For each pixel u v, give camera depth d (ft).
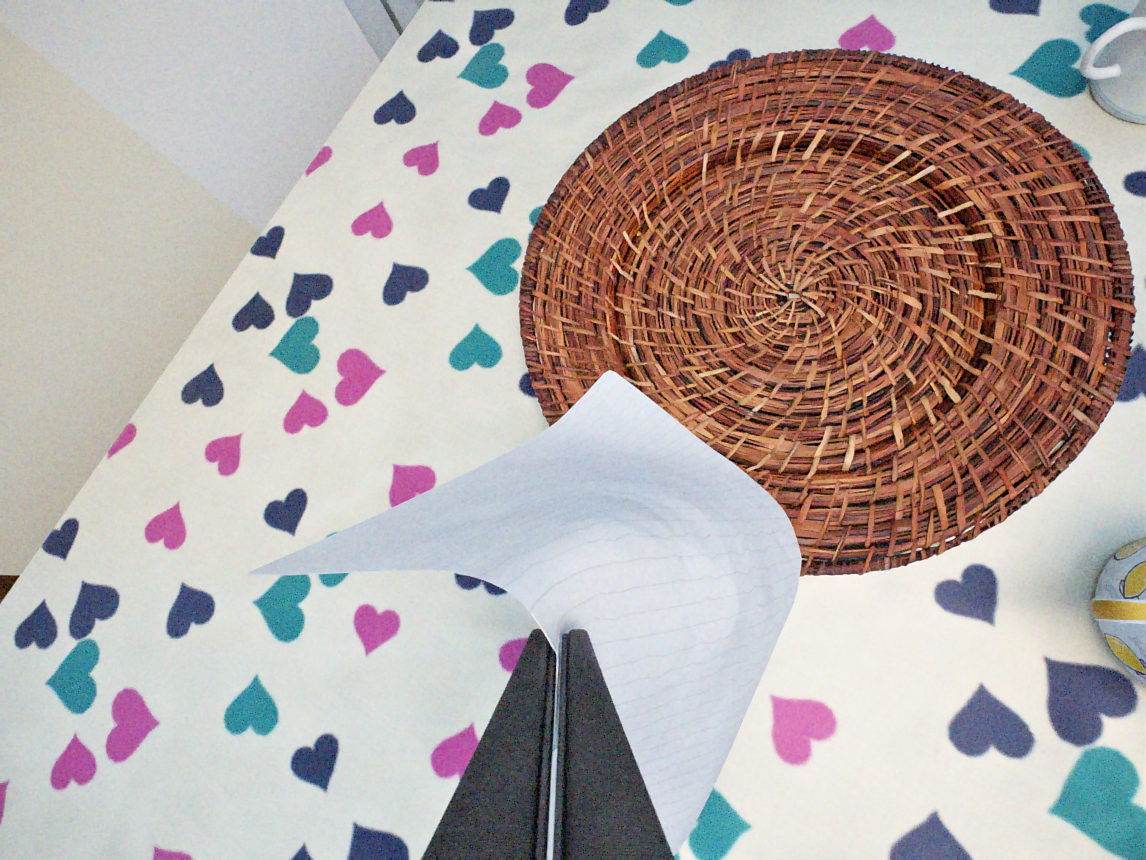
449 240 1.311
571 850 0.232
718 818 0.907
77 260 1.446
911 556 0.893
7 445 1.493
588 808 0.247
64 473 1.644
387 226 1.358
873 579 0.952
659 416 1.056
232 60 1.546
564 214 1.205
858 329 1.054
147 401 1.365
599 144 1.228
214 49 1.499
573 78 1.363
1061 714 0.854
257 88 1.632
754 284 1.127
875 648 0.925
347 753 1.051
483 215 1.310
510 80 1.401
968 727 0.873
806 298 1.090
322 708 1.082
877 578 0.952
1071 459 0.884
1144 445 0.925
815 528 0.945
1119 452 0.929
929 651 0.909
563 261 1.177
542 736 0.287
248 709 1.111
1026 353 0.953
